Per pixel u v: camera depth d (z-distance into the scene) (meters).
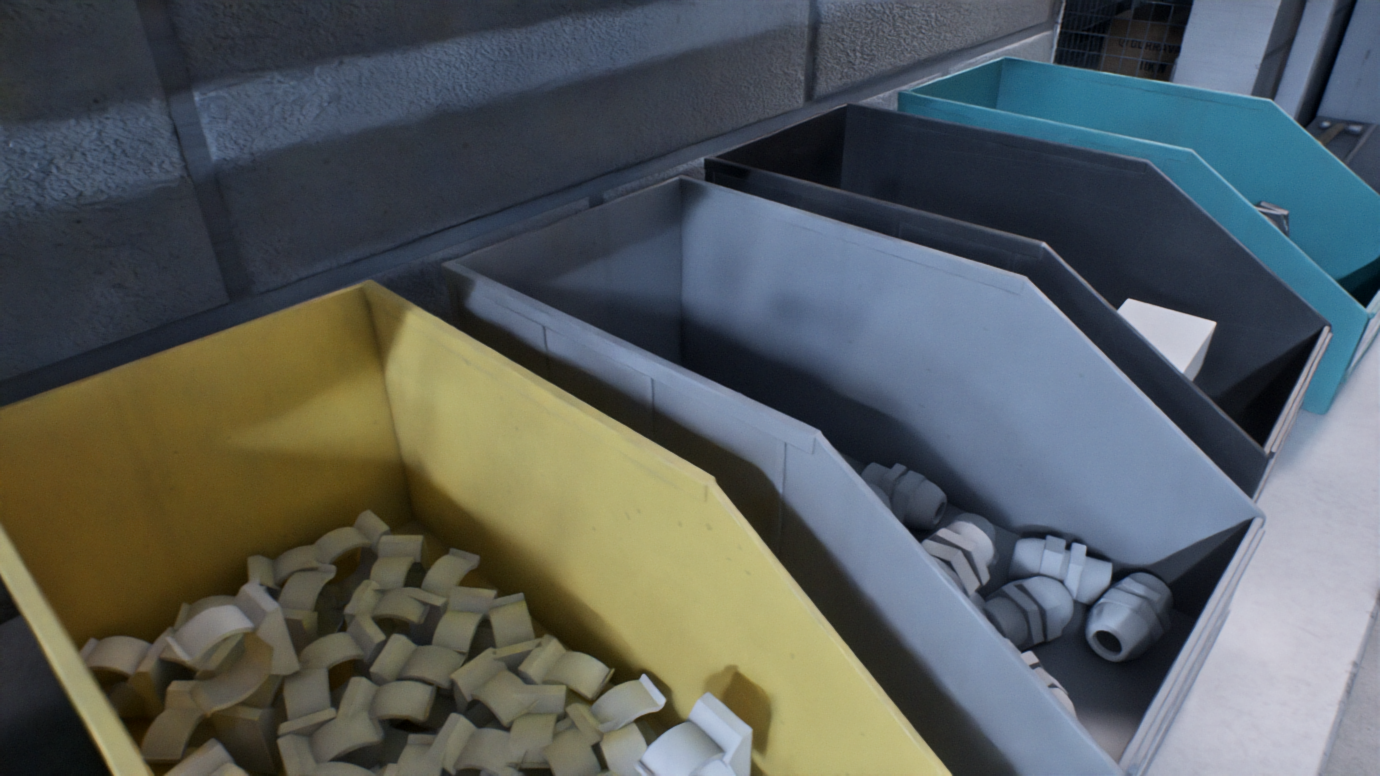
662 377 0.314
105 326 0.383
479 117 0.484
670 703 0.324
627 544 0.302
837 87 0.728
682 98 0.597
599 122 0.550
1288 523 0.439
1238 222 0.509
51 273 0.361
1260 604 0.394
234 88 0.387
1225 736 0.337
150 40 0.359
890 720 0.241
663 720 0.333
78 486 0.317
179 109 0.376
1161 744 0.335
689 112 0.607
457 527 0.400
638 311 0.490
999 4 0.890
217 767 0.292
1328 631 0.381
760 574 0.256
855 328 0.439
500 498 0.358
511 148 0.507
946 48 0.841
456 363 0.339
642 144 0.584
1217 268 0.495
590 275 0.452
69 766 0.328
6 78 0.329
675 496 0.271
